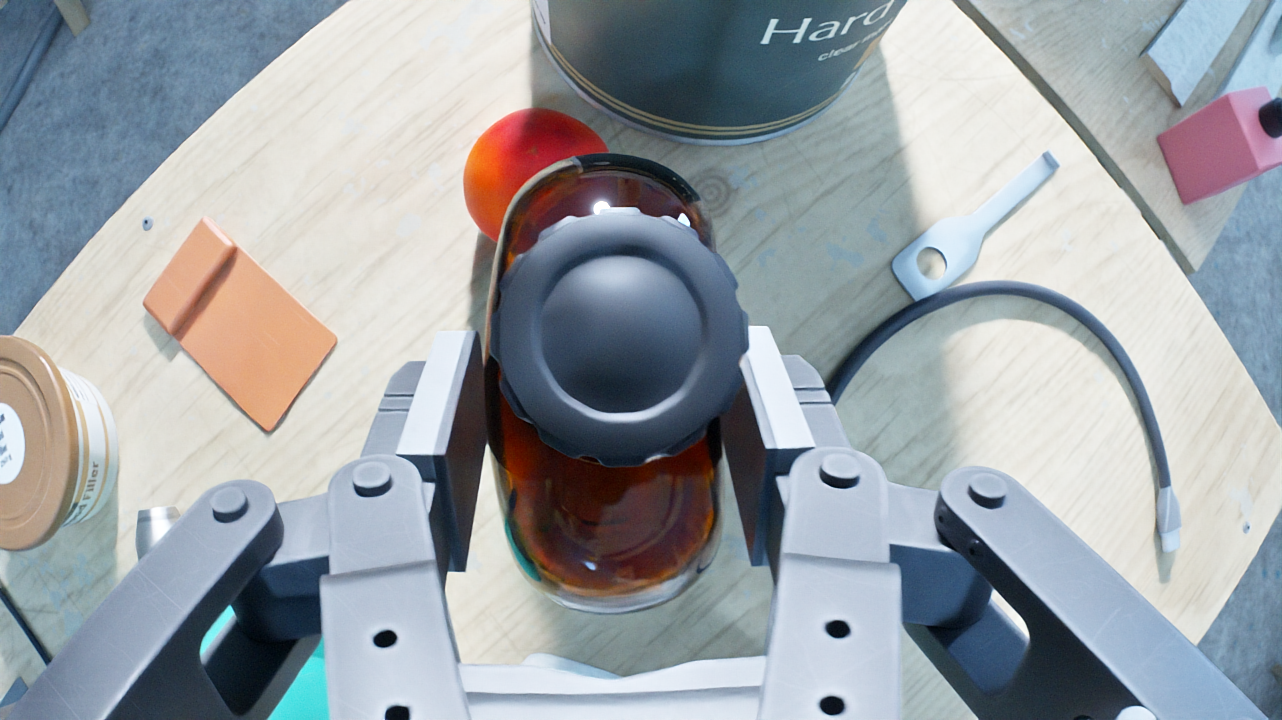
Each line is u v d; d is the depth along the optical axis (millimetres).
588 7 249
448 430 104
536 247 96
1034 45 674
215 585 74
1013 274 330
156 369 288
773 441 104
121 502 277
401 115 315
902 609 96
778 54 247
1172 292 339
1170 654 66
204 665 83
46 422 229
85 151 1078
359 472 91
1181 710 59
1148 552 316
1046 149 342
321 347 296
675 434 94
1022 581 79
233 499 84
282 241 302
